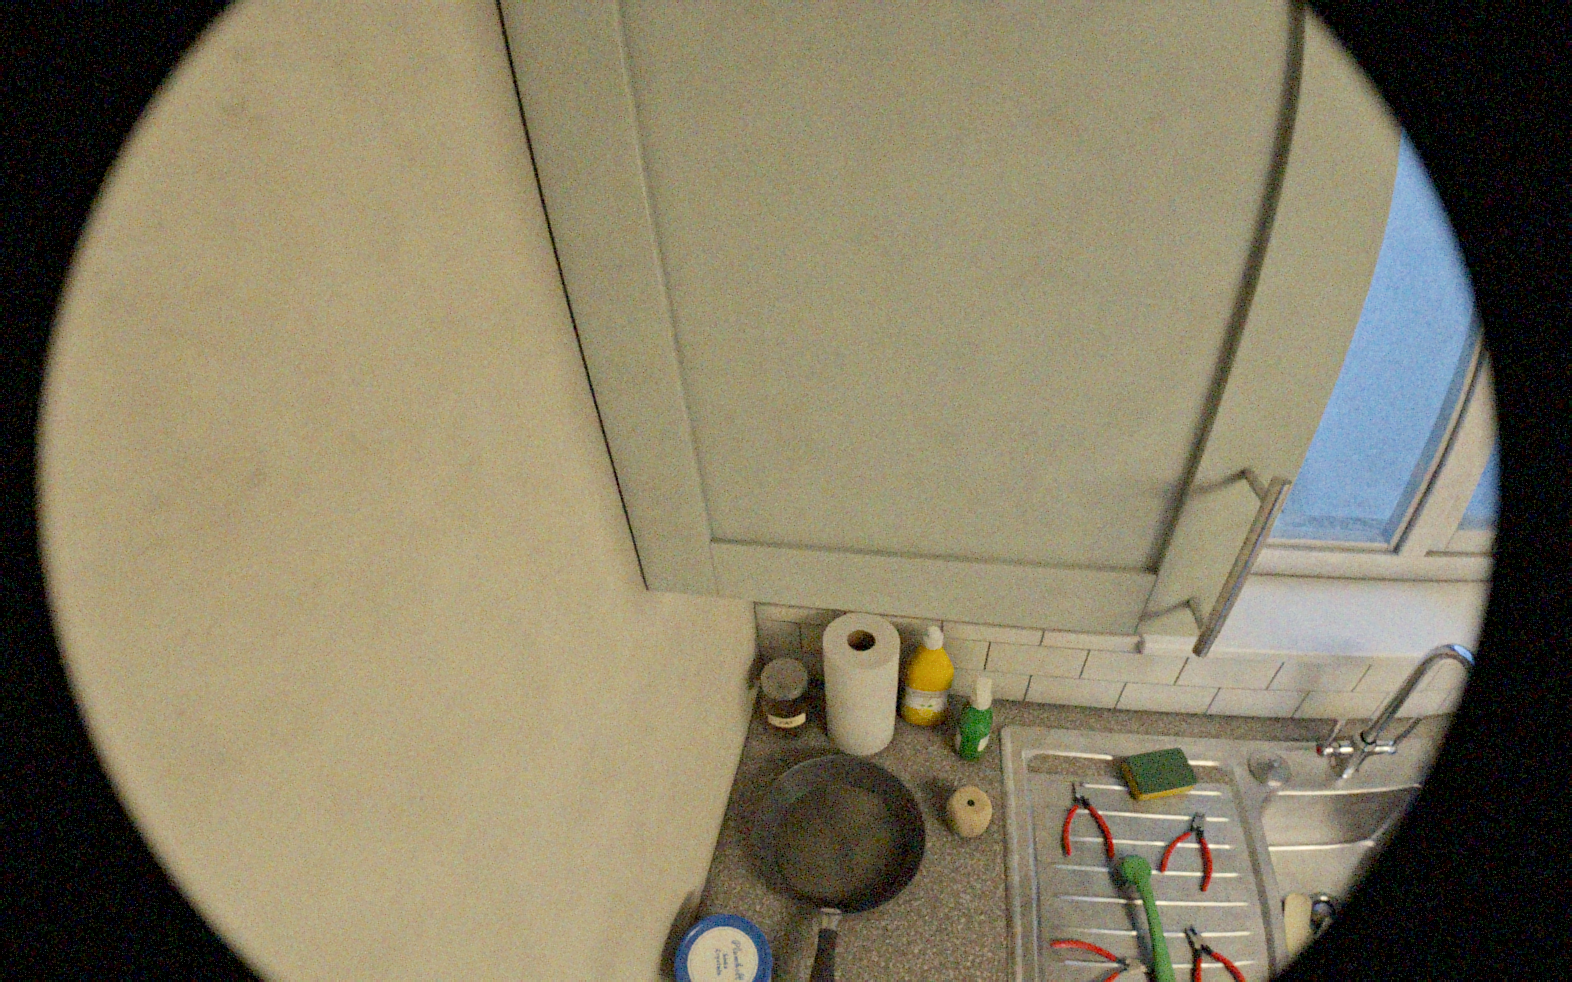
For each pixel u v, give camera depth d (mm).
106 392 164
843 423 452
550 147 370
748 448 483
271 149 212
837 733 989
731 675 930
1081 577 480
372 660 282
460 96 311
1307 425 370
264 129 208
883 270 383
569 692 467
